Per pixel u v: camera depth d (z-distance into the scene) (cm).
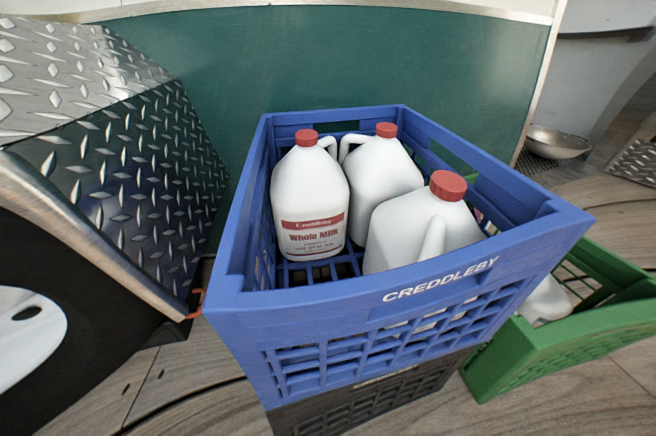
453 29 44.6
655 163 72.2
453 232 18.1
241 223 15.7
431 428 27.7
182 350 34.8
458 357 23.1
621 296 29.5
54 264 18.4
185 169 32.4
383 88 46.8
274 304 9.4
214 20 36.6
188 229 27.7
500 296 15.2
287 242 31.3
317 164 31.0
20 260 17.4
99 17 32.0
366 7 40.1
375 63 44.4
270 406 16.7
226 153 46.1
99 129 18.8
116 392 31.3
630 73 84.2
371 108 41.5
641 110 74.8
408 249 19.5
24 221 16.9
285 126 40.8
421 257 16.0
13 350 28.9
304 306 9.4
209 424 28.1
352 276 50.8
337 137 42.7
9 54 16.3
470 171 62.6
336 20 40.1
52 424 30.6
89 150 17.0
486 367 26.5
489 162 21.6
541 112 123.9
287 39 39.9
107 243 15.3
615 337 26.1
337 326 11.2
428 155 33.8
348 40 41.9
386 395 24.3
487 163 21.9
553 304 31.3
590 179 78.3
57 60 19.4
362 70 44.5
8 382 26.6
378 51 43.6
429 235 17.5
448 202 19.2
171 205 26.2
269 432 27.3
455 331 18.1
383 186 31.0
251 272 16.4
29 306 29.7
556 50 110.9
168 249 22.4
